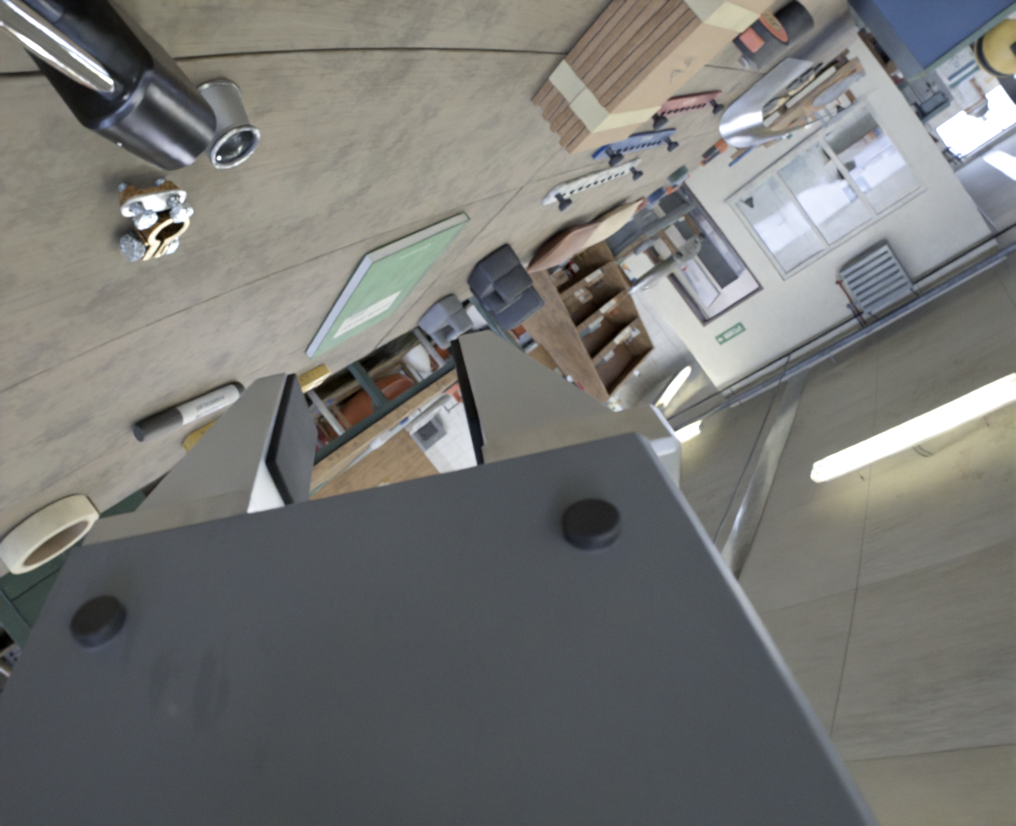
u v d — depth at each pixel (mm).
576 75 438
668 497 62
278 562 61
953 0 776
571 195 974
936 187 5345
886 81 5133
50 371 312
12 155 173
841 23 1120
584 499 61
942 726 2026
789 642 3184
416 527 63
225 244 346
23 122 166
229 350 514
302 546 63
